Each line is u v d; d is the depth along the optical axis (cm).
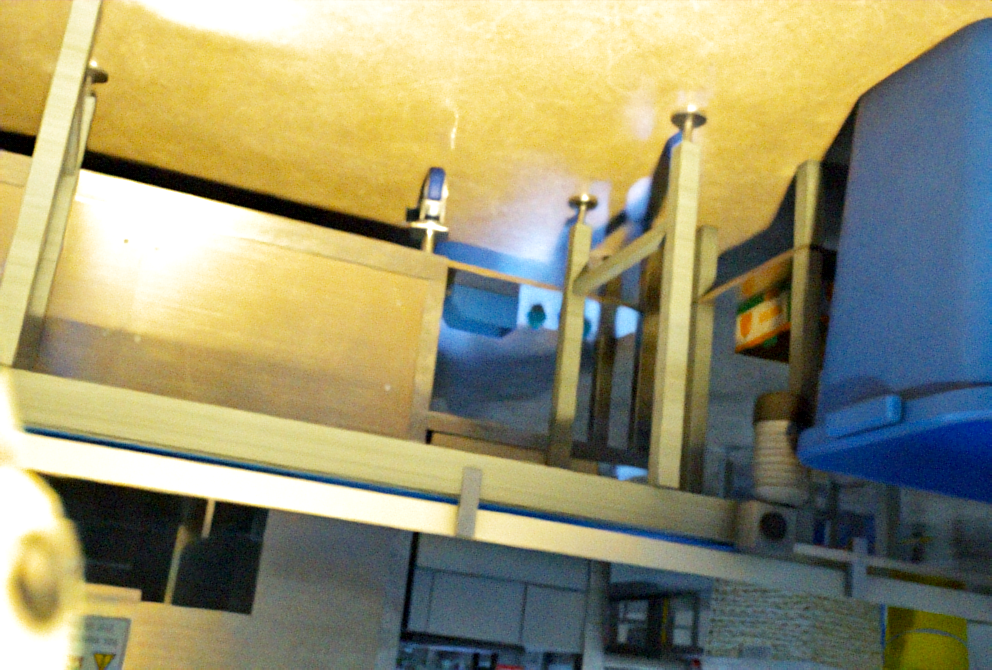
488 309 258.9
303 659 215.9
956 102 174.9
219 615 212.4
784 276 236.6
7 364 162.0
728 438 464.8
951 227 167.6
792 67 196.7
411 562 231.3
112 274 219.7
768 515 194.7
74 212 220.1
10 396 162.8
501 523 186.1
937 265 168.2
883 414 162.4
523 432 243.4
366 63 211.3
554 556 239.3
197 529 225.6
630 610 1215.5
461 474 184.2
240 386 223.5
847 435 173.1
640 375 258.0
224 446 171.8
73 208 220.2
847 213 194.8
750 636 222.9
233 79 222.7
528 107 220.4
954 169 170.7
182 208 227.8
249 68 217.9
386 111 228.4
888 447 196.4
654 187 248.1
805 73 198.0
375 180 260.8
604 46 196.9
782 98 206.8
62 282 216.1
